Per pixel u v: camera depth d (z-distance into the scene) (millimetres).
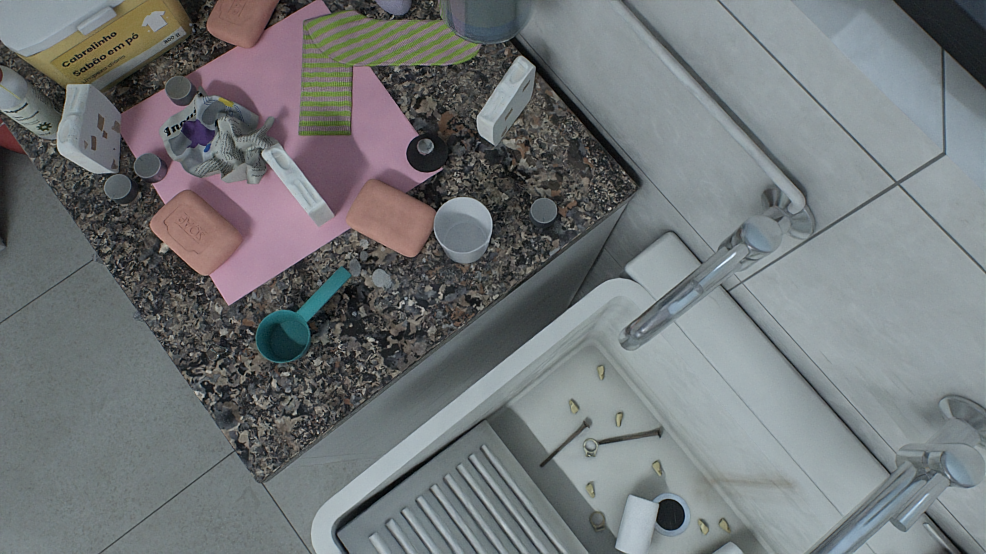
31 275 1700
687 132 663
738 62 535
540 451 1004
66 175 799
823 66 466
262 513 1579
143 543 1565
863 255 561
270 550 1562
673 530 980
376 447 1255
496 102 746
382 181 795
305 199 722
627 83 698
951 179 439
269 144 781
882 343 620
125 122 811
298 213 787
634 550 933
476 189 795
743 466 853
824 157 523
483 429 958
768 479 809
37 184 1750
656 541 978
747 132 583
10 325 1673
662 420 1012
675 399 908
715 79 573
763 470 804
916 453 566
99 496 1587
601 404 1019
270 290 770
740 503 962
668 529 981
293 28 838
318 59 826
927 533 753
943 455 532
